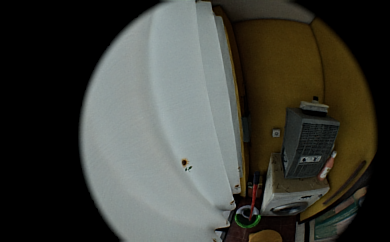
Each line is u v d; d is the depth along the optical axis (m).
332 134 0.285
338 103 0.278
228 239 0.603
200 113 0.178
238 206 1.095
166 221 0.102
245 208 0.844
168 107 0.154
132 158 0.061
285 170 0.591
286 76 0.567
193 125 0.185
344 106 0.214
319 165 0.408
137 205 0.060
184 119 0.176
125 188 0.054
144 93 0.060
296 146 0.431
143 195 0.086
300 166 0.483
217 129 0.334
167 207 0.123
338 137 0.324
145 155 0.067
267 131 0.909
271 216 0.809
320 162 0.396
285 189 0.506
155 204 0.104
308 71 0.433
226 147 0.376
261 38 0.430
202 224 0.229
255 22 0.316
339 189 0.176
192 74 0.138
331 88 0.315
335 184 0.256
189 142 0.202
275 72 0.589
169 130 0.169
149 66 0.083
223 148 0.376
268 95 0.727
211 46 0.190
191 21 0.065
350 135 0.181
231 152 0.394
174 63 0.116
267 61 0.558
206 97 0.174
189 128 0.187
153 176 0.078
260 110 0.829
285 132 0.674
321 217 0.358
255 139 1.007
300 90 0.573
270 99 0.739
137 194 0.075
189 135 0.194
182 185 0.112
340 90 0.211
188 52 0.112
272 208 0.615
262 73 0.639
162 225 0.080
